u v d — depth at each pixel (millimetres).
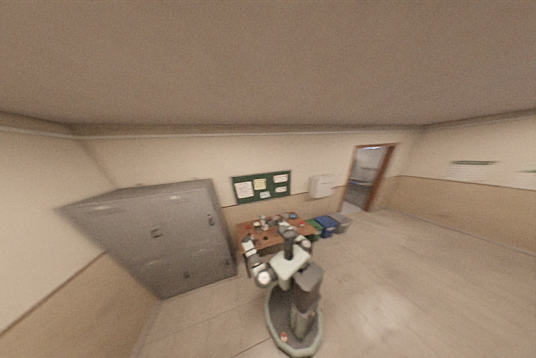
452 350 856
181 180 1225
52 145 742
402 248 1718
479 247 1652
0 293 491
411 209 2432
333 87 579
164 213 883
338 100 740
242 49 336
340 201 2217
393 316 1045
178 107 685
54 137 760
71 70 369
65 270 676
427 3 255
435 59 431
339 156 1741
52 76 388
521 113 1376
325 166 1740
